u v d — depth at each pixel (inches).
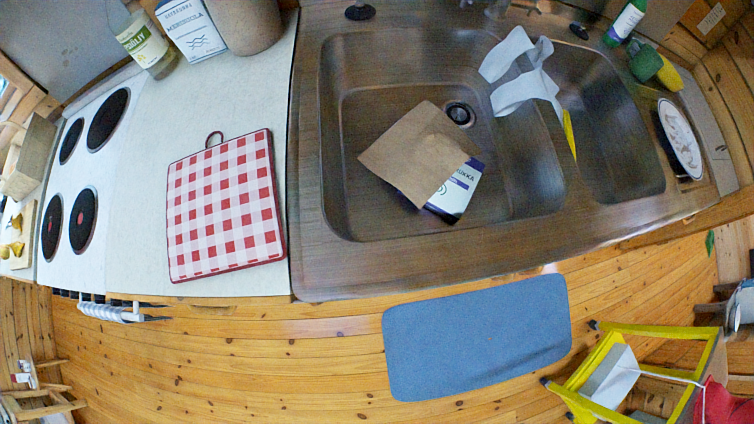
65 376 31.29
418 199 18.29
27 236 10.88
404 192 18.40
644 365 29.79
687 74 20.23
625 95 17.17
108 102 15.84
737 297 25.83
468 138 21.32
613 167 20.64
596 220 13.12
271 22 14.64
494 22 17.70
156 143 14.24
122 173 13.63
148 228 12.58
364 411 39.43
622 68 17.58
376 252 12.57
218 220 12.30
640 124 16.21
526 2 15.91
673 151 15.40
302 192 13.34
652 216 13.25
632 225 13.05
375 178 20.43
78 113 16.29
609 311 43.84
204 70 16.00
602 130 21.33
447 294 45.71
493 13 17.37
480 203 20.00
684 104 17.48
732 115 14.06
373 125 21.73
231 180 12.93
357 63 19.99
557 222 13.06
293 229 12.75
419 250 12.62
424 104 22.29
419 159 19.06
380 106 22.29
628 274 46.07
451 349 42.70
